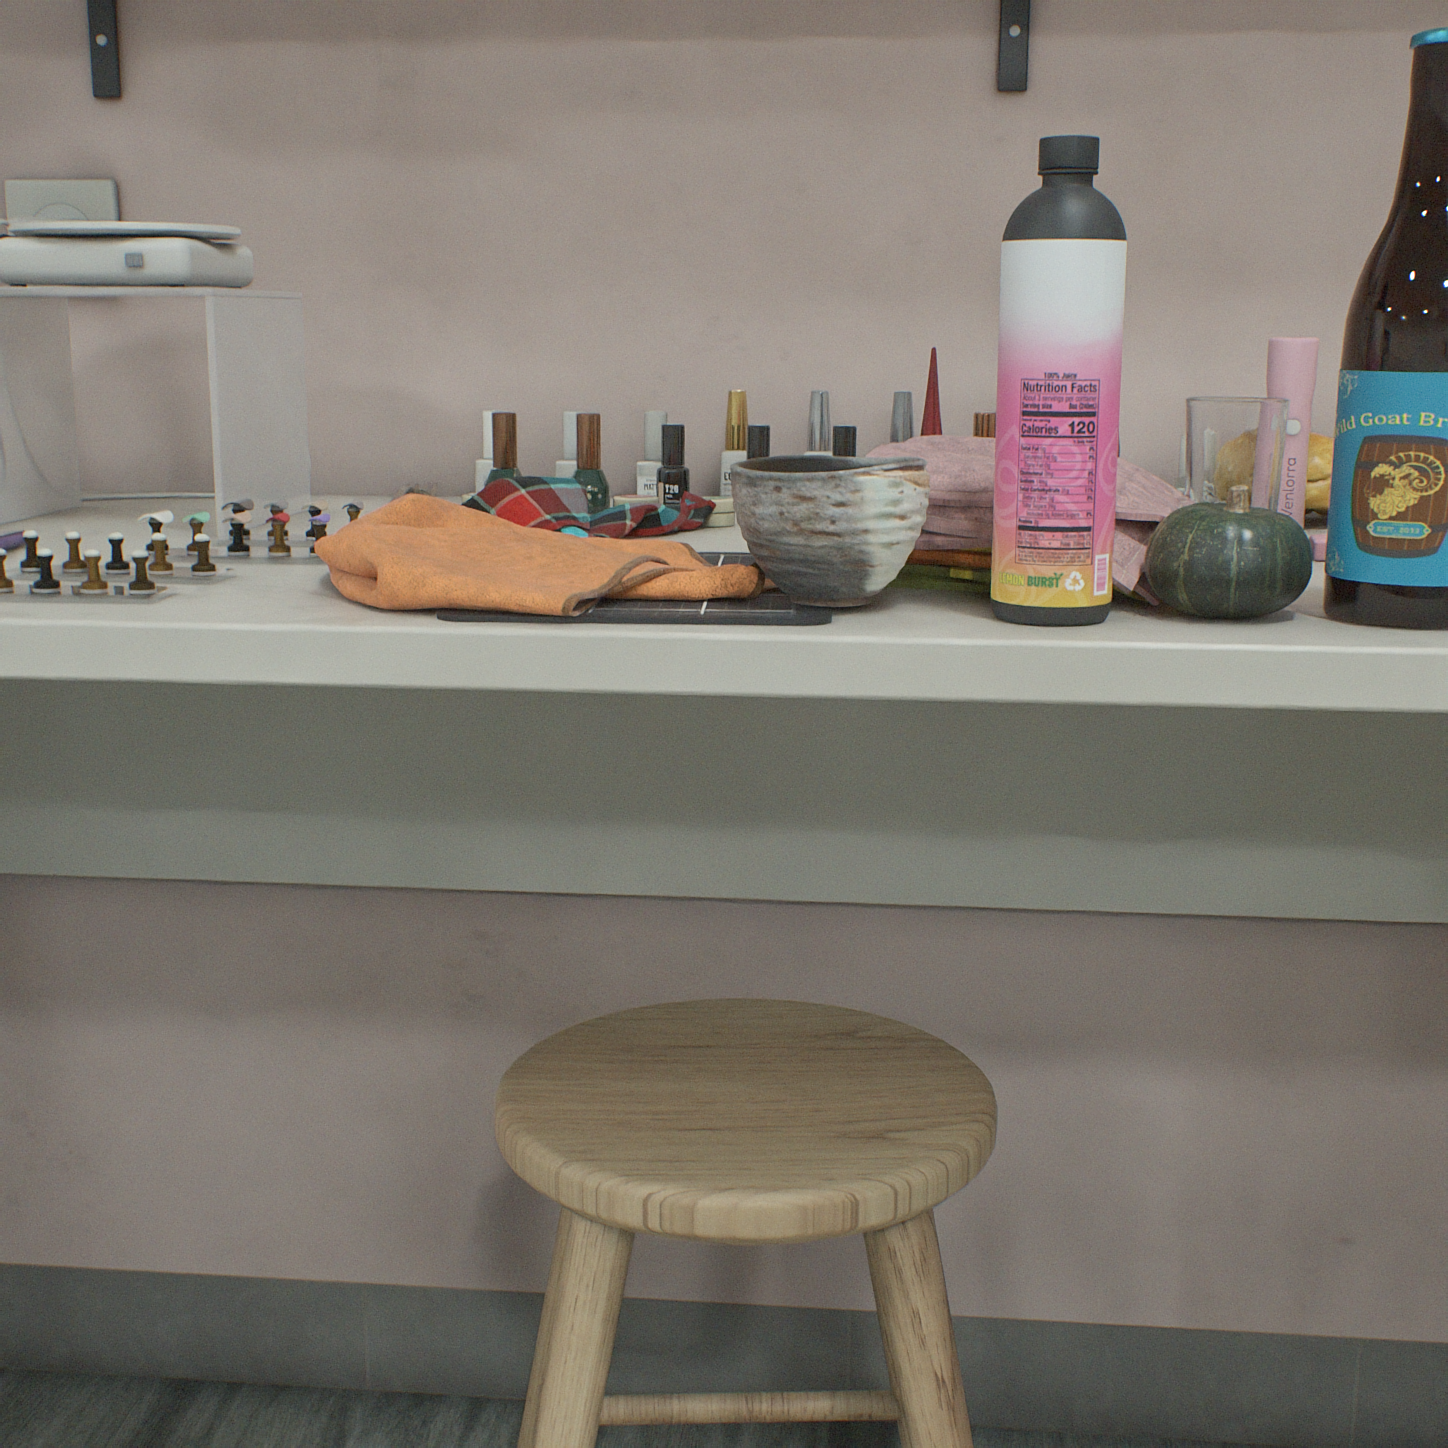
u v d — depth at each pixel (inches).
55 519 48.76
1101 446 31.88
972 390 53.45
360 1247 61.12
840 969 57.48
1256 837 53.75
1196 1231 58.12
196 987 59.75
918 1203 39.10
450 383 54.89
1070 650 31.08
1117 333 31.72
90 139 54.44
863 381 53.70
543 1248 60.47
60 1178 61.68
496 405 54.89
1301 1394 58.91
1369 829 53.38
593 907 57.86
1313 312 52.09
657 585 34.24
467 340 54.58
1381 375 31.70
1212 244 51.97
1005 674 31.27
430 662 32.21
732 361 53.95
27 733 56.82
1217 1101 57.17
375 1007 59.28
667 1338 60.70
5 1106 61.32
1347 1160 57.15
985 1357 59.73
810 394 52.13
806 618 32.54
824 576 33.12
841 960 57.42
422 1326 61.50
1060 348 31.36
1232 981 56.33
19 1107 61.28
